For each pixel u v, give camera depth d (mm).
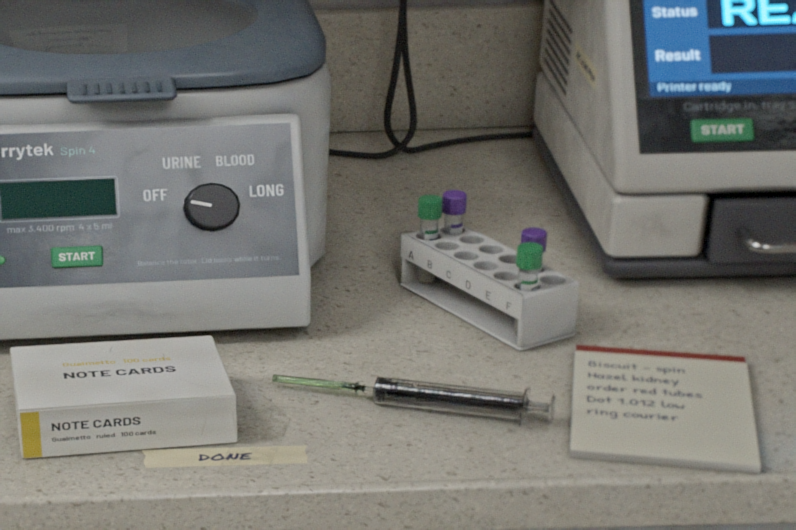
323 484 1123
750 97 1320
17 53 1300
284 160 1274
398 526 1130
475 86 1655
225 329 1289
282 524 1127
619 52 1330
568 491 1121
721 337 1290
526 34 1632
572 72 1452
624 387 1213
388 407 1208
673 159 1313
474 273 1292
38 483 1132
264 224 1272
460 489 1119
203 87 1278
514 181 1560
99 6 1402
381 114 1666
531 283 1261
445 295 1351
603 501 1125
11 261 1265
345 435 1176
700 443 1147
